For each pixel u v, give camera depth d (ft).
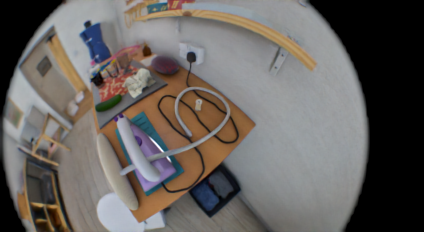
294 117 0.759
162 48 1.934
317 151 0.568
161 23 1.288
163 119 1.354
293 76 0.536
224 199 3.000
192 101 1.485
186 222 3.141
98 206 1.809
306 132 0.670
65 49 1.416
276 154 1.255
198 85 1.642
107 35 2.698
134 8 1.049
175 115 1.380
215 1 0.460
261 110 1.151
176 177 1.067
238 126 1.325
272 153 1.324
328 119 0.339
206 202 2.763
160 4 0.553
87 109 5.394
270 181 1.629
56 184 3.020
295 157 0.933
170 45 1.673
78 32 1.308
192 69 1.753
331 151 0.356
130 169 0.758
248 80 1.051
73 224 2.244
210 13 0.323
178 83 1.660
